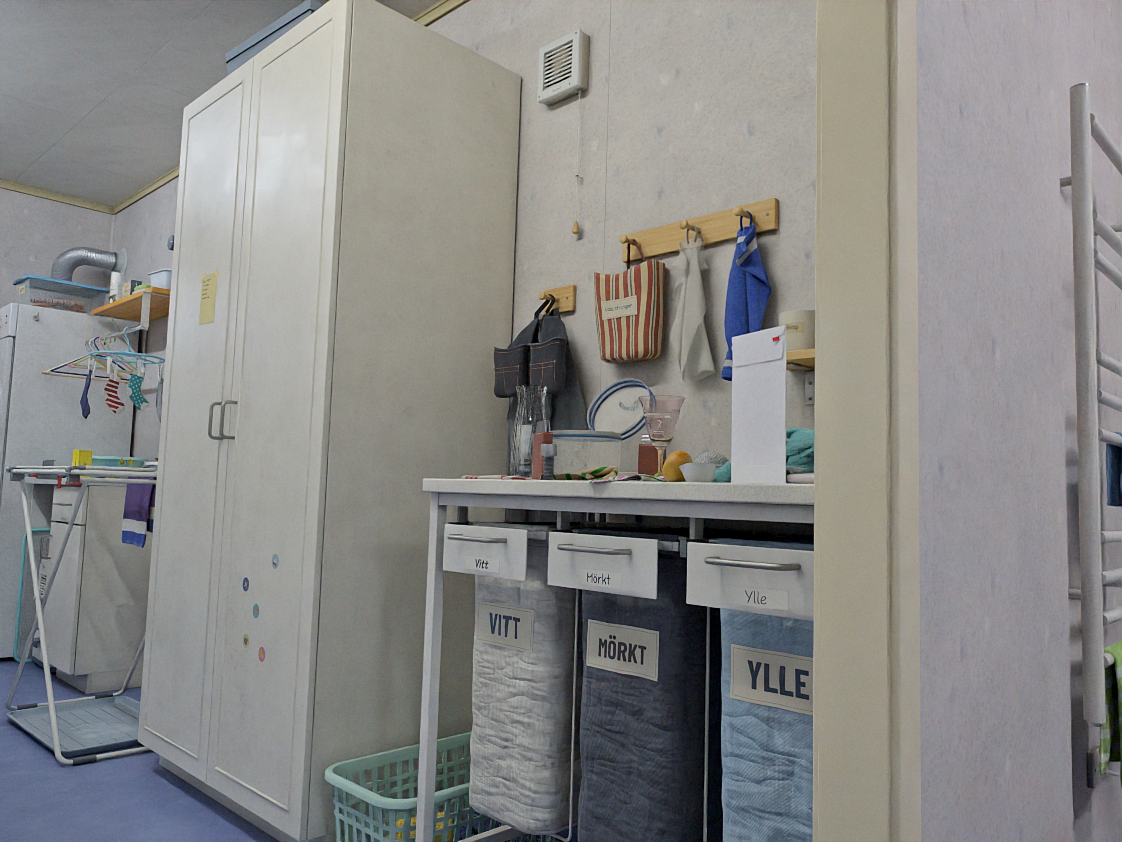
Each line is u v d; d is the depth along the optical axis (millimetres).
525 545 1516
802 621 1198
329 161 2050
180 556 2469
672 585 1365
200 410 2457
